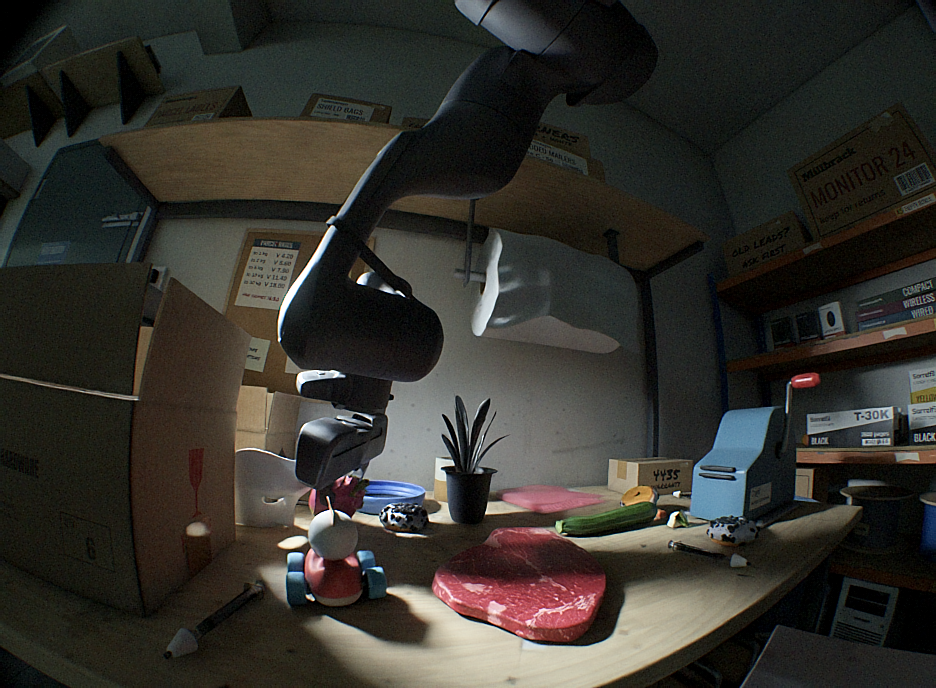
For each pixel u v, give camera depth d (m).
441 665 0.166
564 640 0.194
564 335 0.715
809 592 0.382
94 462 0.120
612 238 0.863
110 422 0.130
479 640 0.199
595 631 0.207
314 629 0.181
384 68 0.927
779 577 0.229
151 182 0.501
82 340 0.122
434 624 0.217
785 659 0.105
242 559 0.259
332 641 0.172
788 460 0.491
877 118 0.397
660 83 1.181
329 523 0.238
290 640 0.160
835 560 0.585
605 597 0.255
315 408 0.737
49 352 0.107
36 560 0.077
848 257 0.743
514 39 0.195
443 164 0.250
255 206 0.697
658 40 0.928
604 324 0.619
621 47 0.180
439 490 0.682
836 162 0.615
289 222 0.763
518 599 0.241
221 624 0.149
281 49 0.793
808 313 0.838
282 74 0.789
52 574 0.083
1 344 0.079
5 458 0.076
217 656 0.118
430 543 0.413
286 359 0.719
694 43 0.879
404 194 0.260
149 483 0.153
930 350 0.516
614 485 0.836
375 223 0.259
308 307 0.245
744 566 0.277
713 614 0.200
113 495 0.124
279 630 0.167
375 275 0.375
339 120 0.496
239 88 0.454
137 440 0.143
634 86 0.215
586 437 0.958
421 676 0.152
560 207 0.784
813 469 0.771
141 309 0.143
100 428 0.126
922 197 0.330
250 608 0.182
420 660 0.169
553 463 0.913
